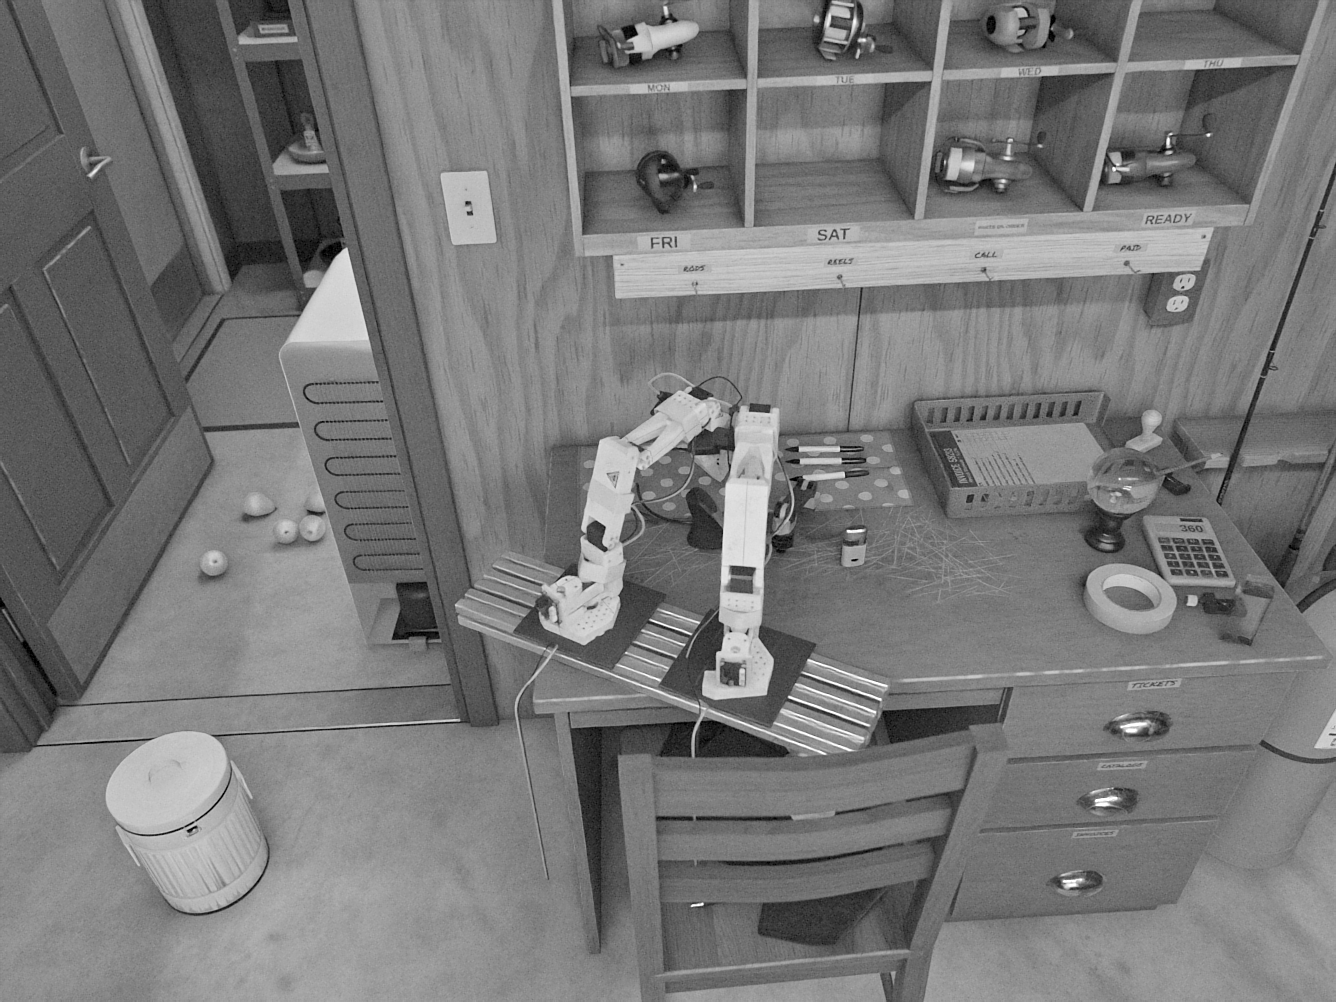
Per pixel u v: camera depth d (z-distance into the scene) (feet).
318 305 6.851
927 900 4.237
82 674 7.862
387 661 8.093
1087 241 4.577
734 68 4.186
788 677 4.390
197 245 12.833
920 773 3.523
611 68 4.235
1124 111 4.984
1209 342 5.851
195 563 9.087
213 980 6.102
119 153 11.213
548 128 4.924
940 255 4.585
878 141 5.017
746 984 4.716
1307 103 5.026
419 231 5.214
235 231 13.624
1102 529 5.157
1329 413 6.158
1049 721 4.900
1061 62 4.123
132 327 8.827
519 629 4.662
